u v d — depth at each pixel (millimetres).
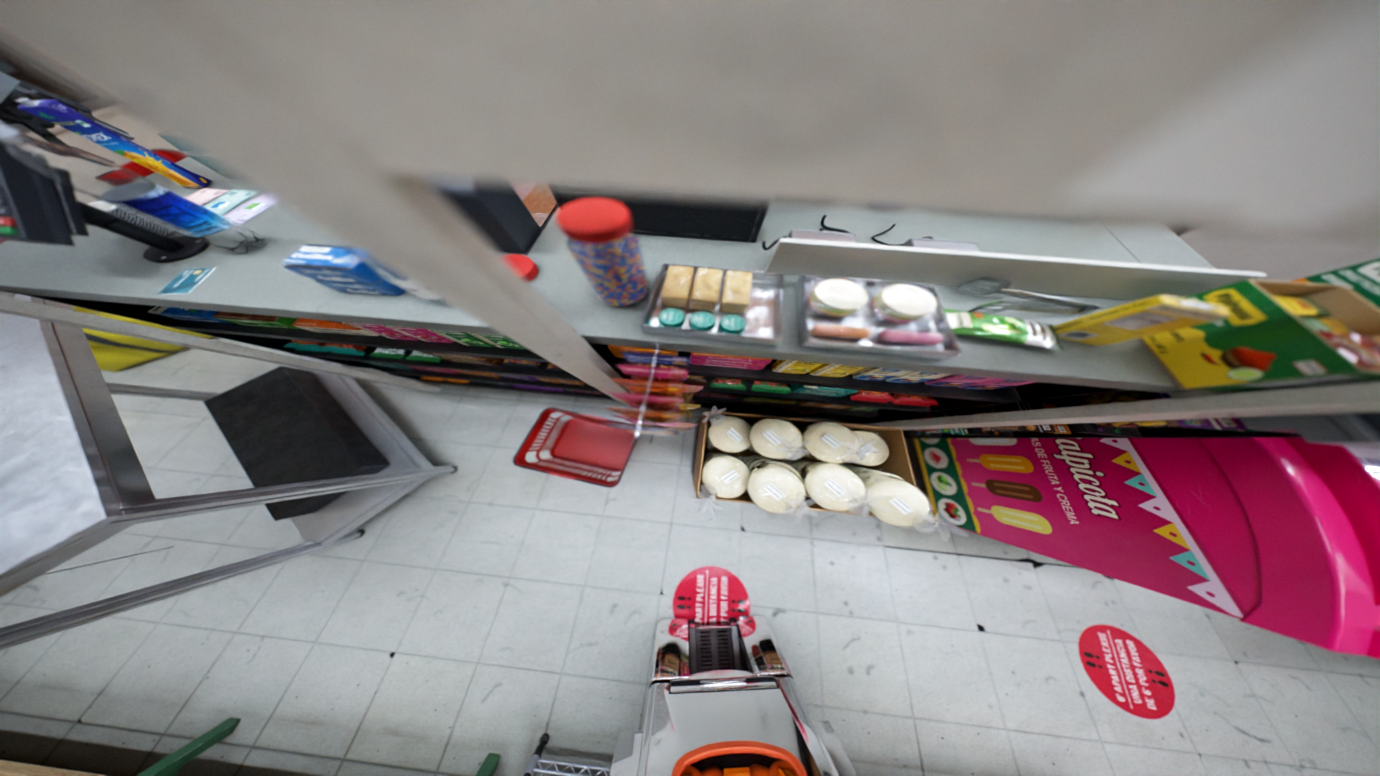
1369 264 360
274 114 107
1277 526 439
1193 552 507
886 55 77
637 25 76
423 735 801
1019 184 109
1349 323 342
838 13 71
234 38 87
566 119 101
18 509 452
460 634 908
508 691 846
